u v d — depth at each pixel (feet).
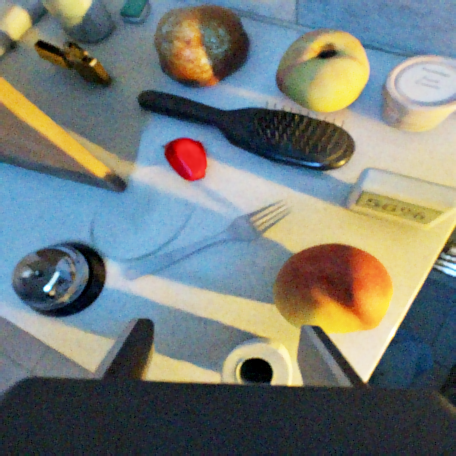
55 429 0.211
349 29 1.246
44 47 1.348
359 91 1.054
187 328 1.027
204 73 1.216
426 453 0.209
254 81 1.281
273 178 1.144
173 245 1.117
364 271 0.777
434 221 0.920
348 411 0.241
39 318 1.101
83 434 0.209
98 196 1.215
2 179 1.296
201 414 0.230
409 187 0.850
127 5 1.432
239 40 1.206
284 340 0.979
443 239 1.007
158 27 1.215
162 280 1.085
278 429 0.221
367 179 0.872
